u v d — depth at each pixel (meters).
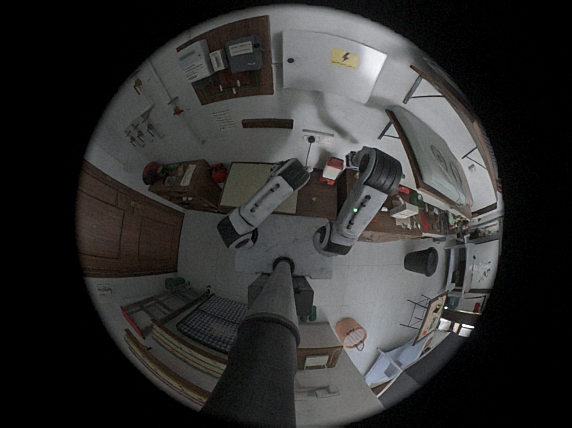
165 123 0.473
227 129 0.663
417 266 1.277
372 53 0.106
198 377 0.237
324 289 1.577
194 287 1.523
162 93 0.240
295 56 0.196
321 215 0.945
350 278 1.606
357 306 1.506
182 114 0.459
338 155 0.827
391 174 0.202
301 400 0.225
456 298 0.877
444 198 0.267
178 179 0.922
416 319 1.325
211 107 0.472
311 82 0.300
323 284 1.592
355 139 0.643
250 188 0.981
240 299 1.525
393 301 1.488
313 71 0.251
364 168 0.233
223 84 0.332
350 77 0.239
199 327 0.786
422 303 1.409
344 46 0.120
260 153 0.920
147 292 0.832
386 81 0.225
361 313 1.474
